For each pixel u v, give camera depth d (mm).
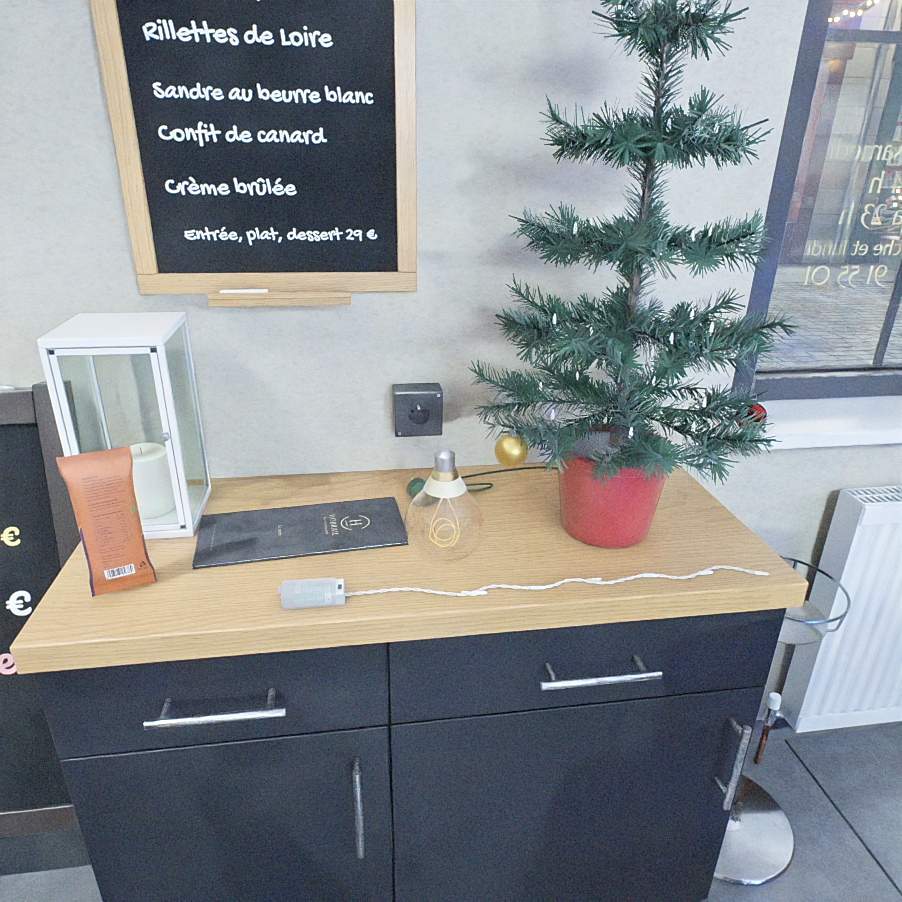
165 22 876
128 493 797
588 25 961
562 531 1009
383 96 948
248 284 1017
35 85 893
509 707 941
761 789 1512
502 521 1033
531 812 1038
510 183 1033
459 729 944
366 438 1170
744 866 1344
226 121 932
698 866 1161
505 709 941
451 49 948
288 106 936
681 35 741
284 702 877
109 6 854
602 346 779
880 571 1349
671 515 1060
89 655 774
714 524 1036
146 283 995
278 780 932
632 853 1118
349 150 970
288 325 1071
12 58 877
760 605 899
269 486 1128
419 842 1028
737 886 1320
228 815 945
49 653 765
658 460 757
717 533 1011
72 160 934
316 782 944
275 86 924
